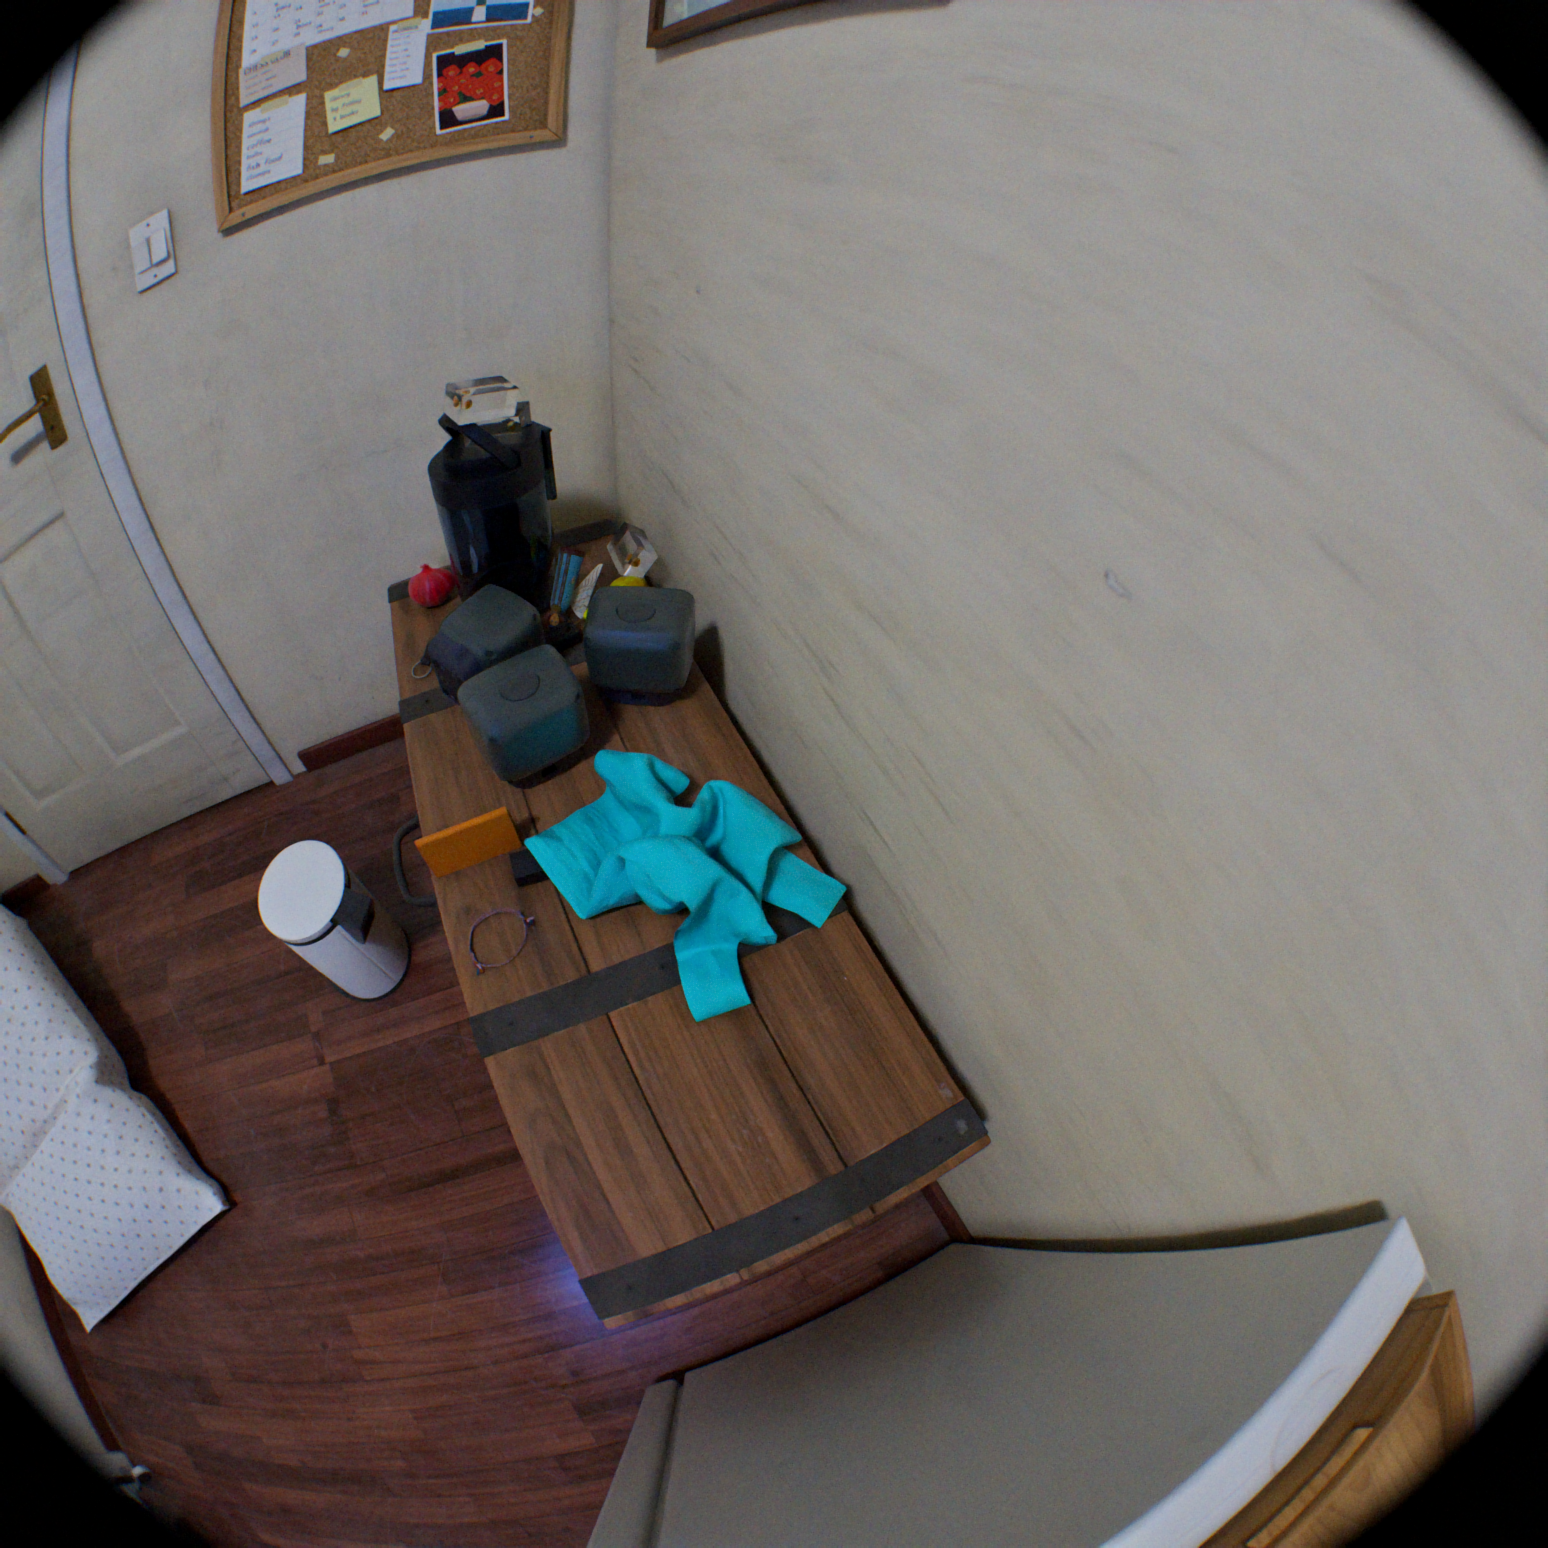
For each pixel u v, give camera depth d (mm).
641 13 414
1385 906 195
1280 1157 260
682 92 445
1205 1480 78
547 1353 632
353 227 568
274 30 210
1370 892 203
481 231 682
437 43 384
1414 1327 81
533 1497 429
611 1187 477
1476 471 109
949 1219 781
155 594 766
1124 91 149
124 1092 598
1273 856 258
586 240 773
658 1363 647
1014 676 412
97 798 905
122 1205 453
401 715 777
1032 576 366
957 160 260
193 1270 524
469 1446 478
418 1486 383
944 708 496
